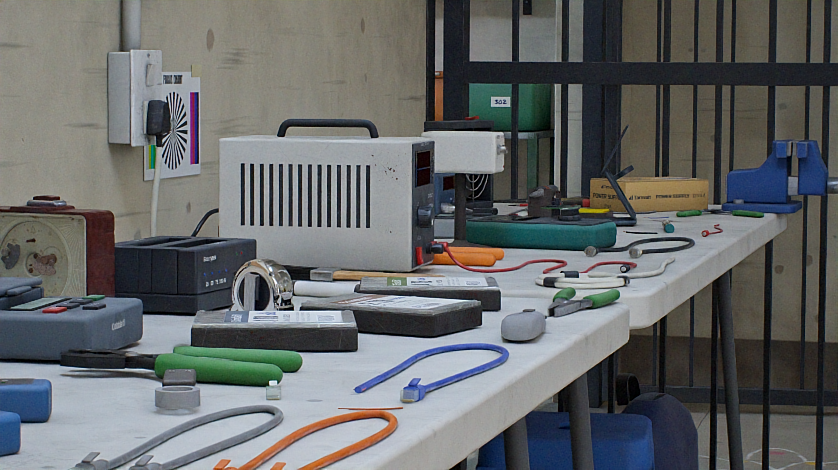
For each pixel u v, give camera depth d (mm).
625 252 2930
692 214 3660
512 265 2728
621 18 6112
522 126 6457
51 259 2070
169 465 1324
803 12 6520
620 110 6132
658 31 6114
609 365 4311
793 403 6132
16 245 2088
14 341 1804
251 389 1667
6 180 2514
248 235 2584
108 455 1381
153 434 1461
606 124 6140
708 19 6598
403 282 2241
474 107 6492
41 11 2593
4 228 2102
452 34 4371
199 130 3105
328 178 2557
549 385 1884
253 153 2575
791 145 3742
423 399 1621
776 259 6596
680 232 3294
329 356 1860
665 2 4217
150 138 2830
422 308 1999
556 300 2234
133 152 2878
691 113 6633
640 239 3155
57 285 2083
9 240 2105
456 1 4363
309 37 3590
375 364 1811
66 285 2073
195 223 3105
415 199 2554
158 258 2158
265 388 1673
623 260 2807
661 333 4267
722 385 6669
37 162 2593
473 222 3008
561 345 1949
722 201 6627
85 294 2059
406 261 2544
